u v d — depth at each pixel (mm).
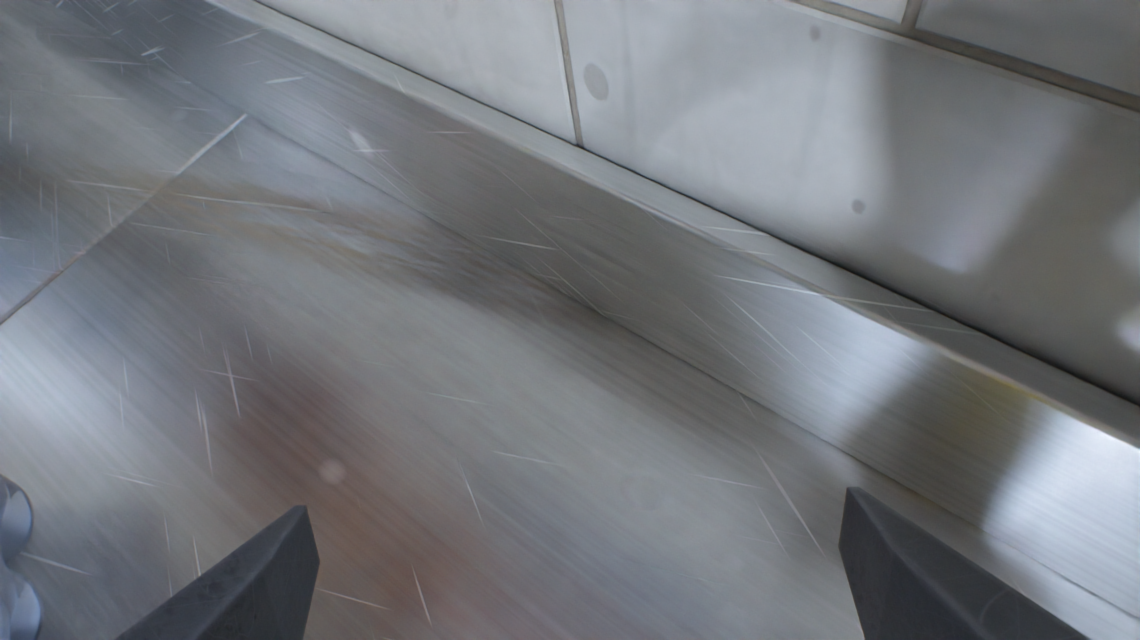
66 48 512
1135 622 243
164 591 296
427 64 297
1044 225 173
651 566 275
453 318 346
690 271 260
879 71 171
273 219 396
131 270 392
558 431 309
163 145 442
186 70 455
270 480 316
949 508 267
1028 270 186
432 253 368
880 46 166
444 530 294
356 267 371
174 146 440
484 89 284
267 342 354
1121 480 199
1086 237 169
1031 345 204
